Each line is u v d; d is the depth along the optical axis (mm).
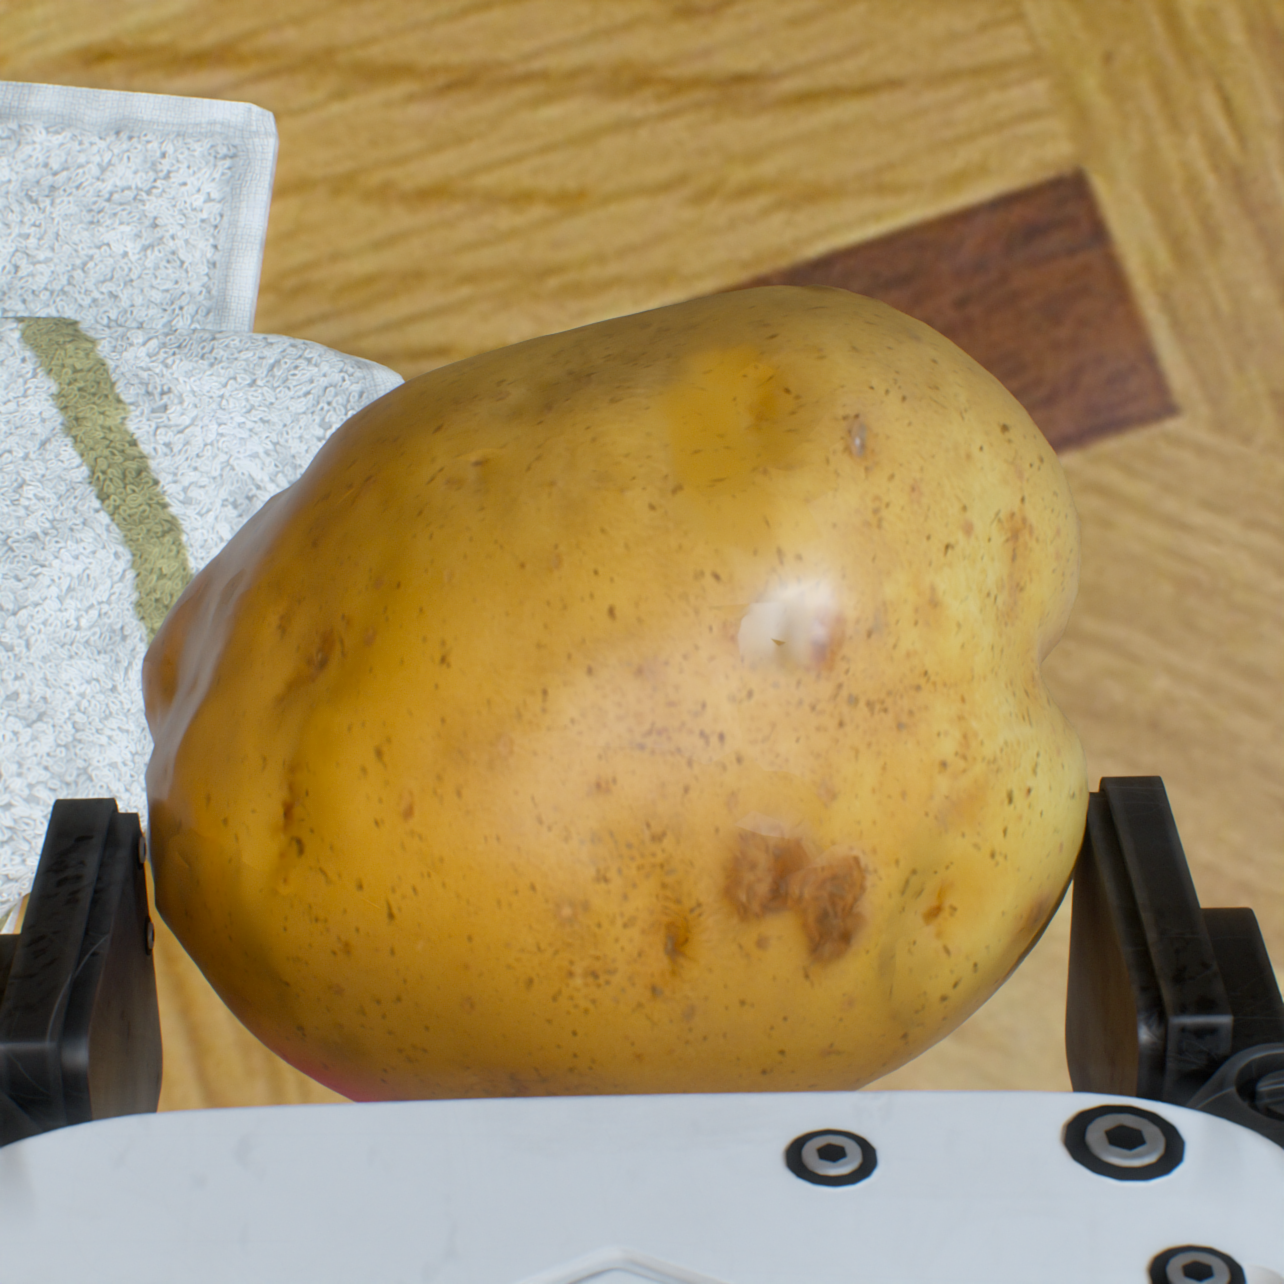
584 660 268
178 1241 226
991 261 638
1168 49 645
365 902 274
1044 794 284
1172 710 620
